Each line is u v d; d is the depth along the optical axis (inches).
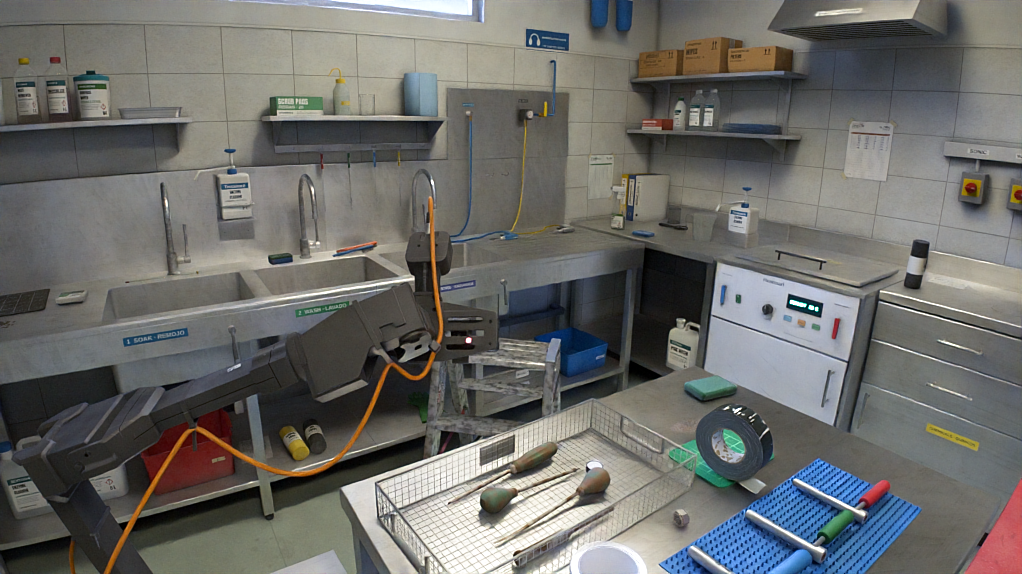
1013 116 77.46
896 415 81.26
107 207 82.46
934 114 88.34
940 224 90.16
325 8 94.27
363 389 109.50
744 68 110.47
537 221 129.78
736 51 111.26
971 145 82.60
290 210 98.51
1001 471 67.99
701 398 48.23
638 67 134.20
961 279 87.67
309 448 89.14
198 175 81.27
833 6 85.97
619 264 110.34
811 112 107.90
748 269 96.47
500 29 113.79
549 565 30.00
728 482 36.85
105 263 83.99
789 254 94.14
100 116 74.74
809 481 36.48
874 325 83.07
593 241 114.53
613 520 33.59
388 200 108.28
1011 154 77.42
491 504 33.35
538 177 127.01
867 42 96.11
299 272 94.98
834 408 85.44
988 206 82.99
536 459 38.38
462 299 91.58
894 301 79.99
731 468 36.83
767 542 30.77
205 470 78.58
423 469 38.65
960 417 73.18
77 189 79.53
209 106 88.00
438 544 31.55
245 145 92.51
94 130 79.57
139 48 80.36
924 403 77.86
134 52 80.11
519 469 37.65
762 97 116.69
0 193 73.66
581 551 28.36
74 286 79.97
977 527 30.49
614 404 47.91
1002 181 80.54
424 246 23.58
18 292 76.44
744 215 109.01
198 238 91.12
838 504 32.90
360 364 18.41
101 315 67.83
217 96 88.31
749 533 31.91
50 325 63.80
